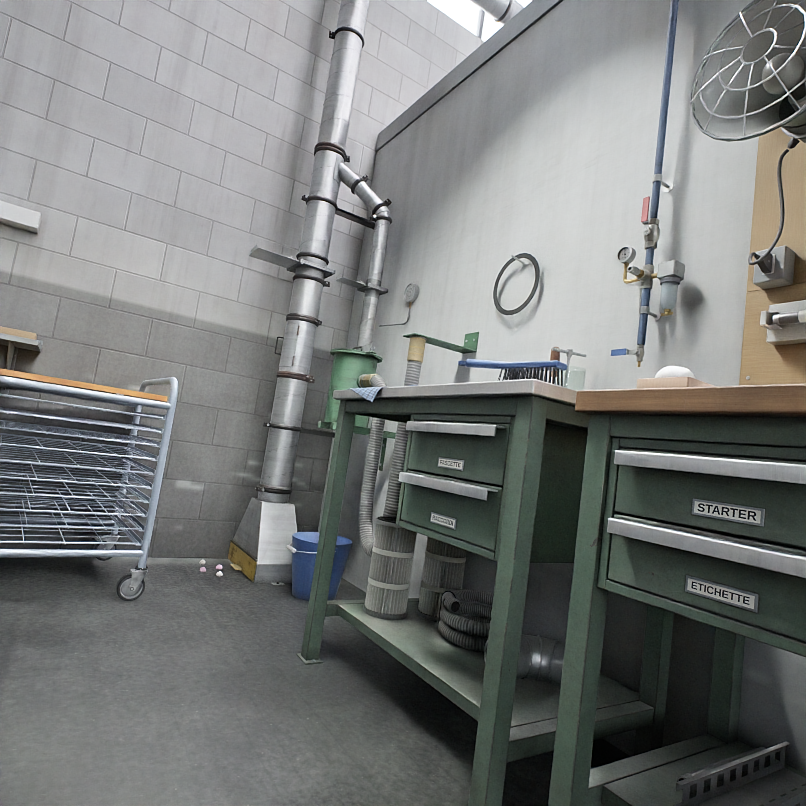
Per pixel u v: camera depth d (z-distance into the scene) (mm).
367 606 1699
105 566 2427
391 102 3493
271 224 3050
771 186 1327
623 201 1724
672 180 1587
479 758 1017
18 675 1359
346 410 1761
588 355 1734
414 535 1727
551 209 1996
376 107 3432
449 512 1233
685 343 1465
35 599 1899
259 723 1296
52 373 2479
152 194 2715
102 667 1465
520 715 1139
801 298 1228
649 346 1555
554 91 2097
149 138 2709
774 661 1167
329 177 2889
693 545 763
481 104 2512
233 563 2783
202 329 2841
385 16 3474
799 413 683
